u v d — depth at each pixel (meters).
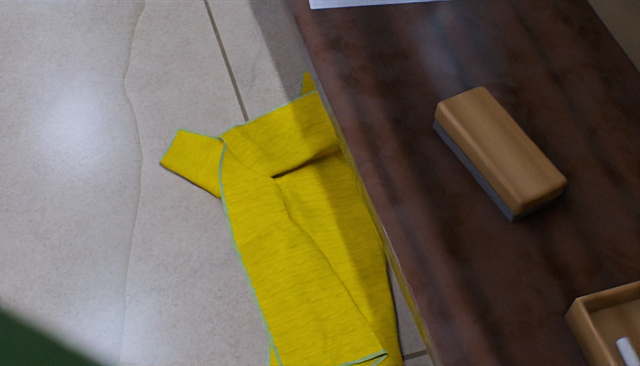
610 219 0.716
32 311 0.818
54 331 0.068
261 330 0.829
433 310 0.646
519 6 0.875
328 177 0.950
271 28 1.093
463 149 0.723
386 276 0.872
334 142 0.960
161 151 0.953
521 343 0.636
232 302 0.845
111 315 0.824
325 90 0.775
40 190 0.905
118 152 0.946
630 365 0.620
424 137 0.752
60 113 0.972
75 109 0.978
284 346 0.819
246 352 0.814
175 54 1.048
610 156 0.760
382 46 0.819
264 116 0.997
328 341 0.820
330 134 0.986
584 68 0.828
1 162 0.922
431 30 0.839
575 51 0.841
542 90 0.803
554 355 0.632
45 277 0.842
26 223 0.878
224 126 0.984
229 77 1.033
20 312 0.067
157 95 1.003
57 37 1.045
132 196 0.911
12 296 0.826
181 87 1.015
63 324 0.813
